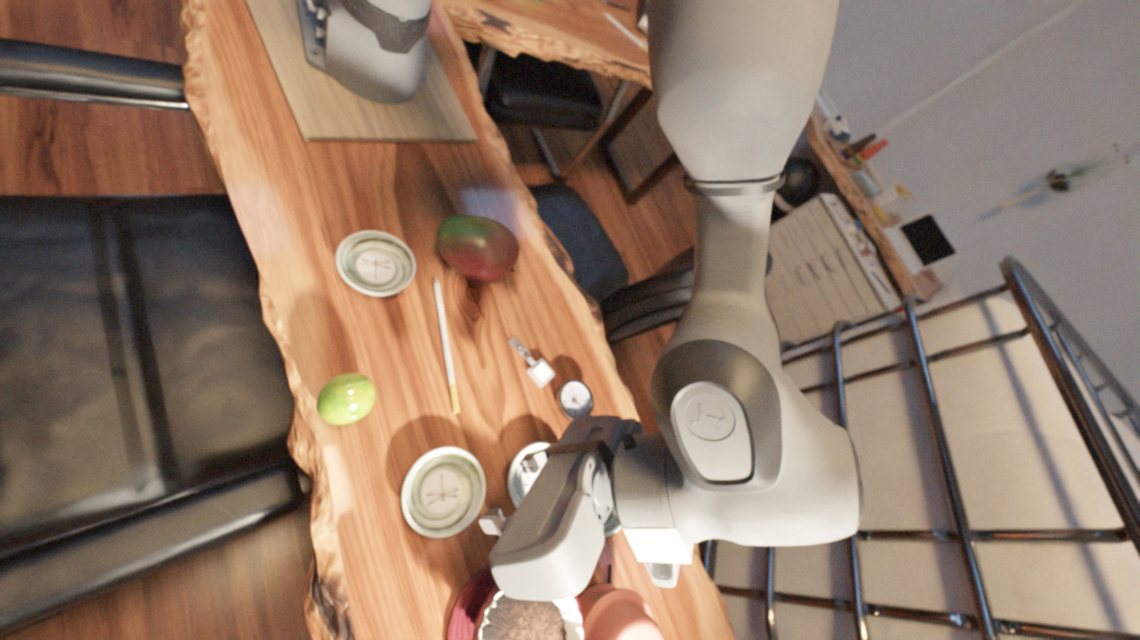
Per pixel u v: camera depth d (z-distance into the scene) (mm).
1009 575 730
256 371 646
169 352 599
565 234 1248
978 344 976
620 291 892
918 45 2208
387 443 484
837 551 970
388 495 463
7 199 583
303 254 518
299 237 524
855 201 2149
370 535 440
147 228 649
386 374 514
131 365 579
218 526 433
